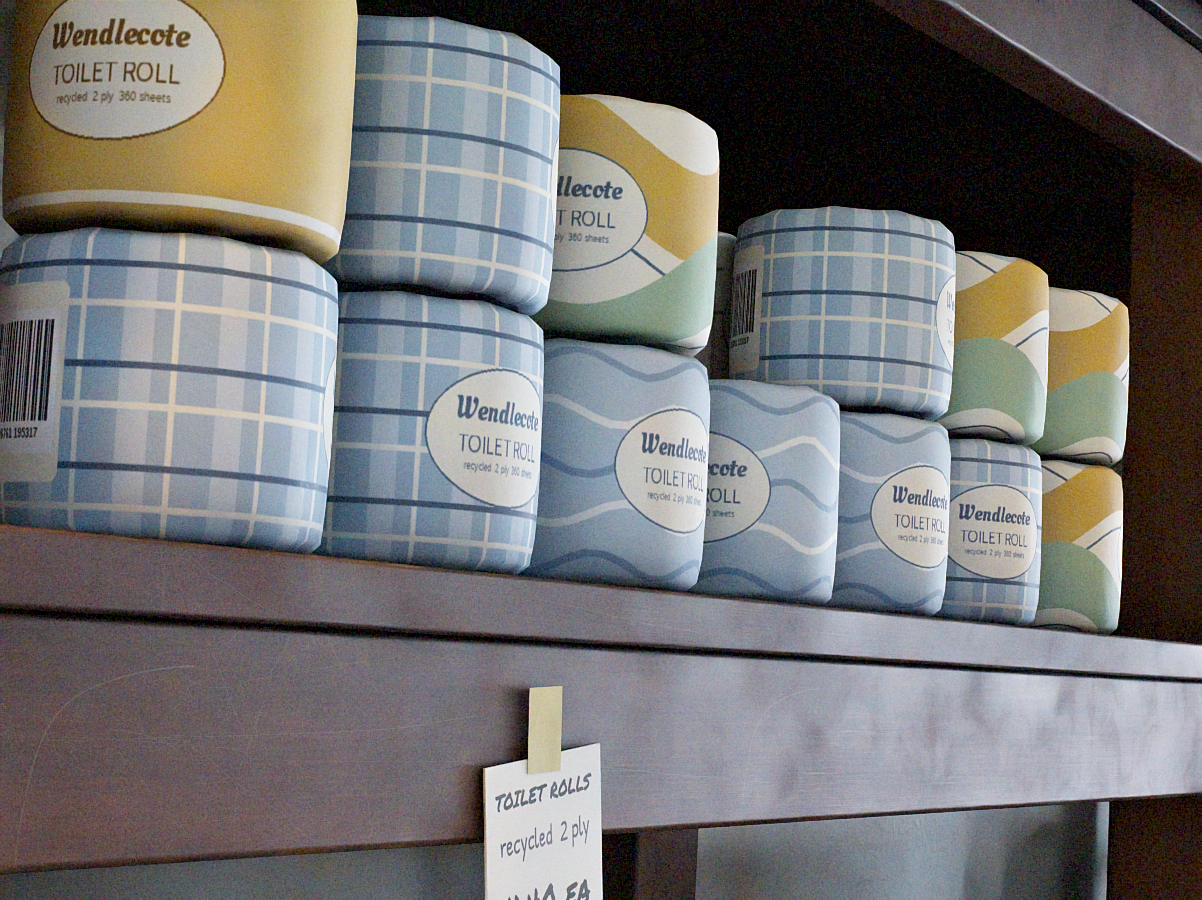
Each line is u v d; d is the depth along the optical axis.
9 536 0.585
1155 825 1.435
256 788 0.672
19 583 0.588
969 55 1.165
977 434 1.206
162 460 0.688
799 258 1.098
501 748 0.775
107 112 0.697
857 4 1.324
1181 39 1.348
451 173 0.798
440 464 0.790
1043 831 2.553
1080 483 1.282
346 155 0.746
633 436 0.891
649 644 0.843
